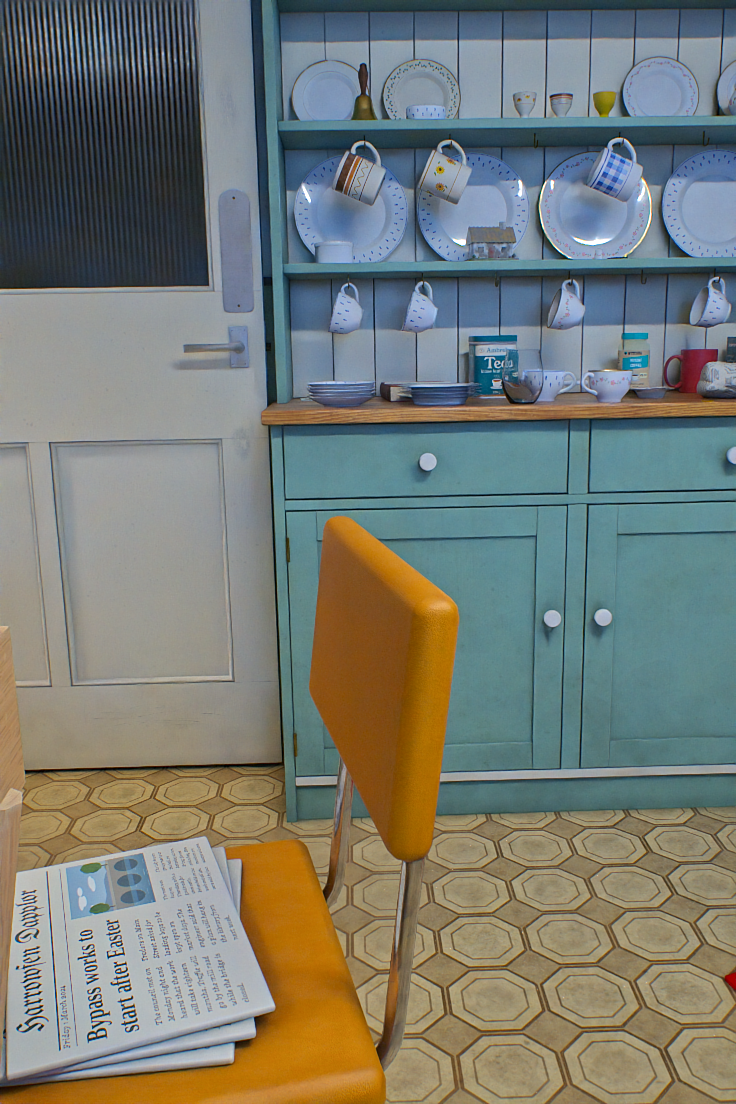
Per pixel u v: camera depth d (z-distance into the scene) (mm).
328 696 908
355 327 2058
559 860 1882
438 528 1921
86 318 2086
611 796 2073
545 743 2027
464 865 1870
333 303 2215
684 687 2018
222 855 990
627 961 1571
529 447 1890
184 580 2232
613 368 2266
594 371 1890
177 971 796
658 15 2103
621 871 1839
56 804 2152
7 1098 691
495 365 2106
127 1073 710
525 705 2016
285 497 1928
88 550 2210
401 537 1922
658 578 1964
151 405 2131
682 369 2186
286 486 1893
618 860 1878
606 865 1861
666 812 2066
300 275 2072
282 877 973
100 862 967
